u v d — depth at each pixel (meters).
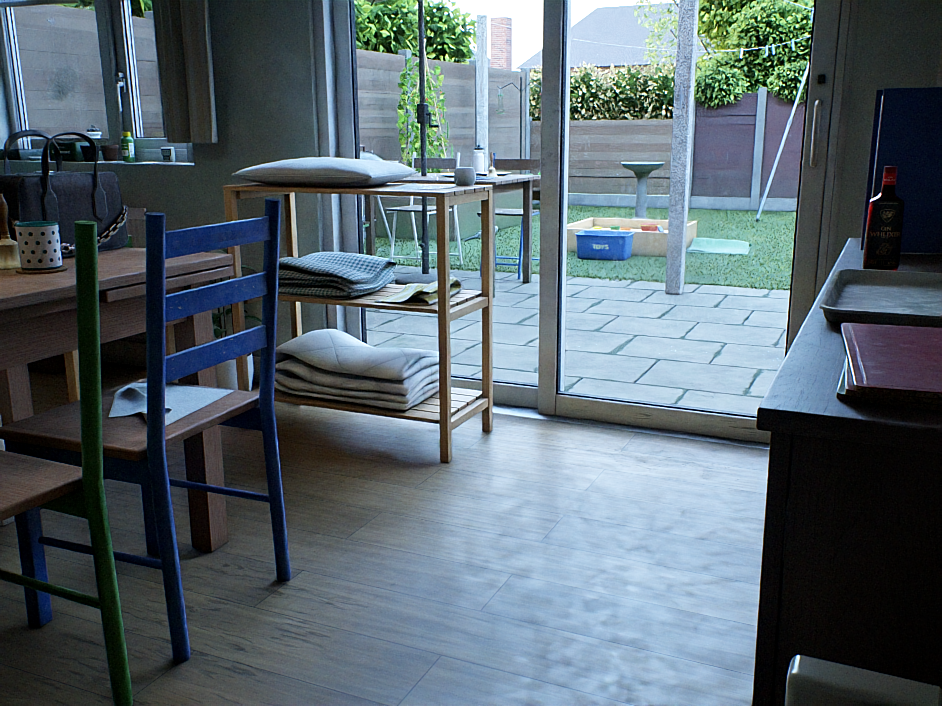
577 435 3.197
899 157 1.746
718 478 2.803
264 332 2.030
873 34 2.666
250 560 2.290
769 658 0.893
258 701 1.731
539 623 1.992
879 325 1.085
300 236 3.653
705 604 2.069
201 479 2.295
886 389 0.828
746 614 2.027
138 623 2.007
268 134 3.611
